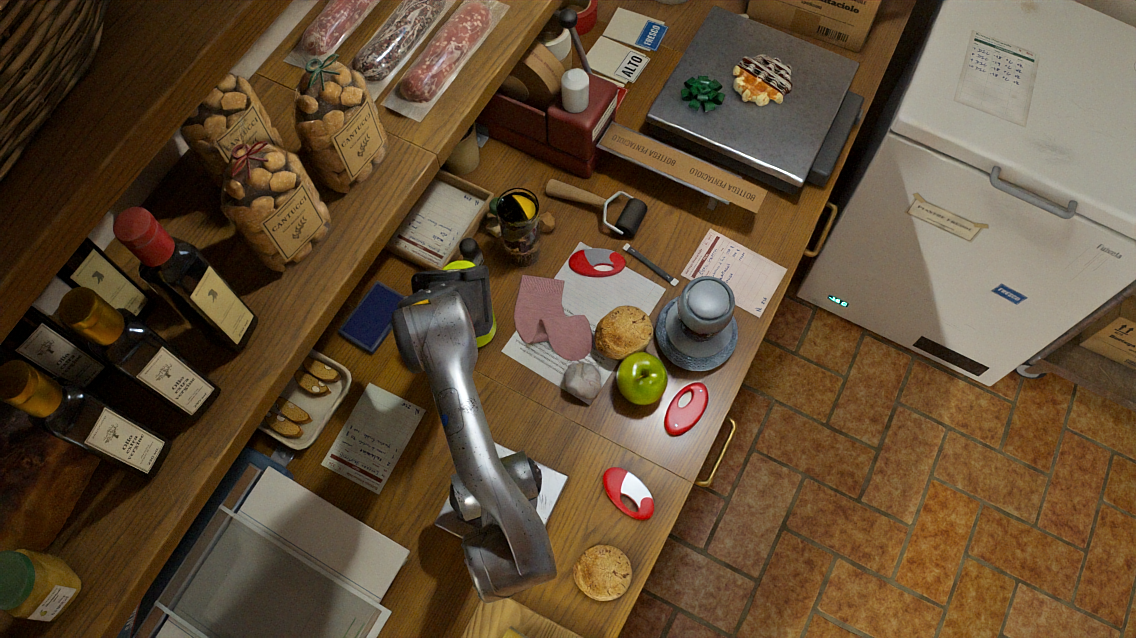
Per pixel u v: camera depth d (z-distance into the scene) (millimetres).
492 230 1353
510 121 1382
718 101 1386
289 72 943
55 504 699
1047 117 1510
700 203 1392
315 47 916
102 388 779
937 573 1976
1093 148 1479
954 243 1740
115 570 705
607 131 1366
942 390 2180
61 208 420
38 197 424
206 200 870
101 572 704
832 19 1485
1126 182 1446
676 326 1243
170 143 874
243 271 832
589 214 1386
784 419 2156
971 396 2171
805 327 2268
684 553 2014
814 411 2163
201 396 742
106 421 640
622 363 1212
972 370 2120
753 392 2191
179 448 753
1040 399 2162
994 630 1913
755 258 1345
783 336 2256
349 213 859
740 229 1370
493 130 1430
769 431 2143
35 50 399
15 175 431
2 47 377
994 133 1494
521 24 966
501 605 1106
